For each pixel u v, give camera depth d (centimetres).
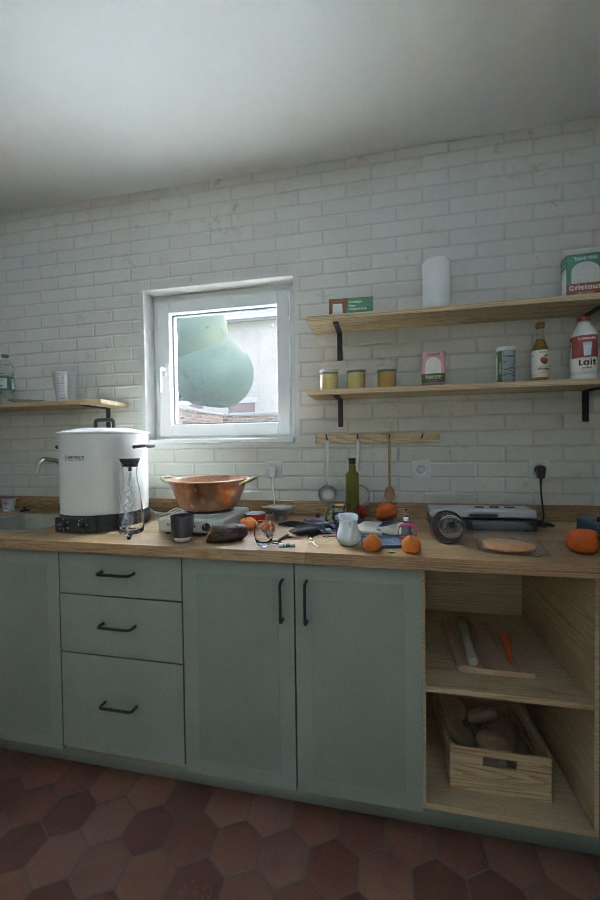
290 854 116.2
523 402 164.2
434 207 169.7
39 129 158.7
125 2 113.6
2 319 217.6
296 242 182.5
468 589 169.3
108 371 204.6
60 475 156.0
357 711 121.4
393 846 118.1
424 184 170.3
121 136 162.8
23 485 217.3
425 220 170.6
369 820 126.3
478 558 112.8
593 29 122.8
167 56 129.5
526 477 164.6
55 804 133.5
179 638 133.5
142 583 136.0
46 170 182.3
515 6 116.0
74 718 143.0
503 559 111.5
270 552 123.9
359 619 120.6
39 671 145.6
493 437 166.9
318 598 123.1
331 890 106.7
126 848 118.8
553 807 117.6
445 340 170.0
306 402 183.3
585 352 145.8
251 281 189.6
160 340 205.8
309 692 124.5
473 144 165.9
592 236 157.6
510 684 119.0
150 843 120.0
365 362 177.3
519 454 165.0
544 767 119.0
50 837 122.4
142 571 135.8
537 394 163.0
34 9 115.1
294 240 182.7
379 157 174.0
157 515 188.5
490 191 165.0
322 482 182.6
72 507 152.2
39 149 169.3
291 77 137.6
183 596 132.8
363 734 121.2
